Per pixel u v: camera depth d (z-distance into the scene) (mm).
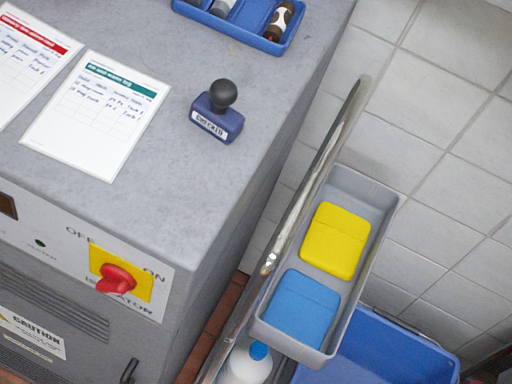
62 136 727
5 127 721
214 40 836
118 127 746
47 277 901
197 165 743
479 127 1052
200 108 742
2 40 774
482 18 908
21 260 894
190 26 840
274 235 791
